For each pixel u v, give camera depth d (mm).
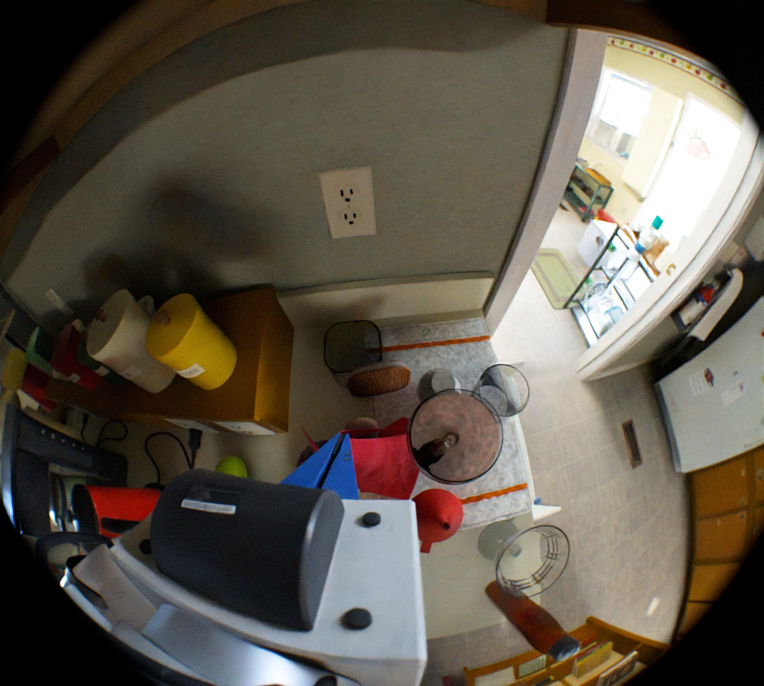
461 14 112
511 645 552
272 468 383
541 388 1369
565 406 1298
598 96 1423
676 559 497
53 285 246
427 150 269
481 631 650
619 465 1053
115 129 120
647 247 845
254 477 372
